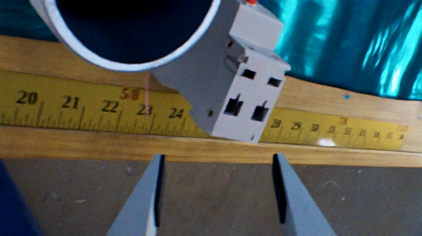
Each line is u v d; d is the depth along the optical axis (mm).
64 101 306
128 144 349
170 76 313
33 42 279
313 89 444
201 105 287
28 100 292
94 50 186
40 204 1388
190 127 377
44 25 278
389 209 2723
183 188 1698
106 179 1486
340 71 455
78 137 323
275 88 292
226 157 415
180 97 359
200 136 387
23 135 299
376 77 493
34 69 286
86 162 1418
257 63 275
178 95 357
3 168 1154
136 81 330
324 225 174
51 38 283
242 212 1952
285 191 194
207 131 281
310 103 450
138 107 341
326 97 461
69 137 319
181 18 211
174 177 1650
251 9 279
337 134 498
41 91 294
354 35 444
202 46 293
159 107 351
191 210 1770
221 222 1901
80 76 305
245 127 292
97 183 1473
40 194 1374
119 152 347
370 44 464
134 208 176
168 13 217
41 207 1394
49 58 288
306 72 427
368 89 494
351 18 431
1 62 273
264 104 294
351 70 464
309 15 399
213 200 1818
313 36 413
